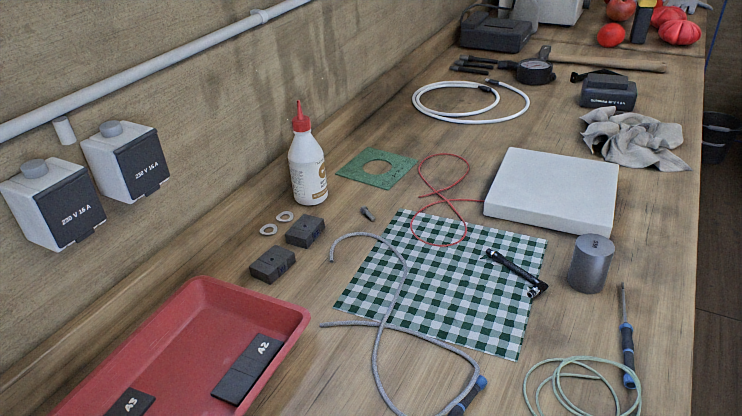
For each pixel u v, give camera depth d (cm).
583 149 105.7
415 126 117.3
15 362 61.6
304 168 89.0
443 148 108.6
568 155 104.1
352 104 114.0
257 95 89.0
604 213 83.3
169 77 71.6
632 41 153.5
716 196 238.7
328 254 82.8
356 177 100.4
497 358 65.1
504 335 67.9
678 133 104.4
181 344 69.0
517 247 81.9
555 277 76.3
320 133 104.3
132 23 64.5
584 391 60.8
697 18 170.6
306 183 90.8
